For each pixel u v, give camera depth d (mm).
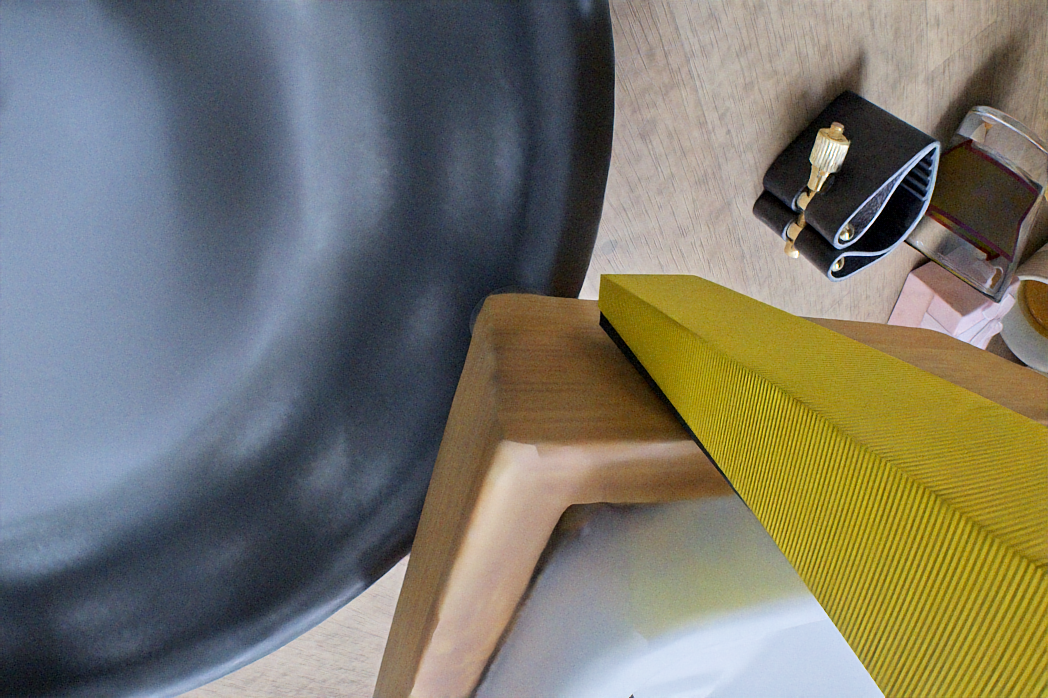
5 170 87
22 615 128
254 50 99
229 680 223
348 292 132
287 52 102
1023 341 368
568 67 89
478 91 102
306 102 109
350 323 135
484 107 103
